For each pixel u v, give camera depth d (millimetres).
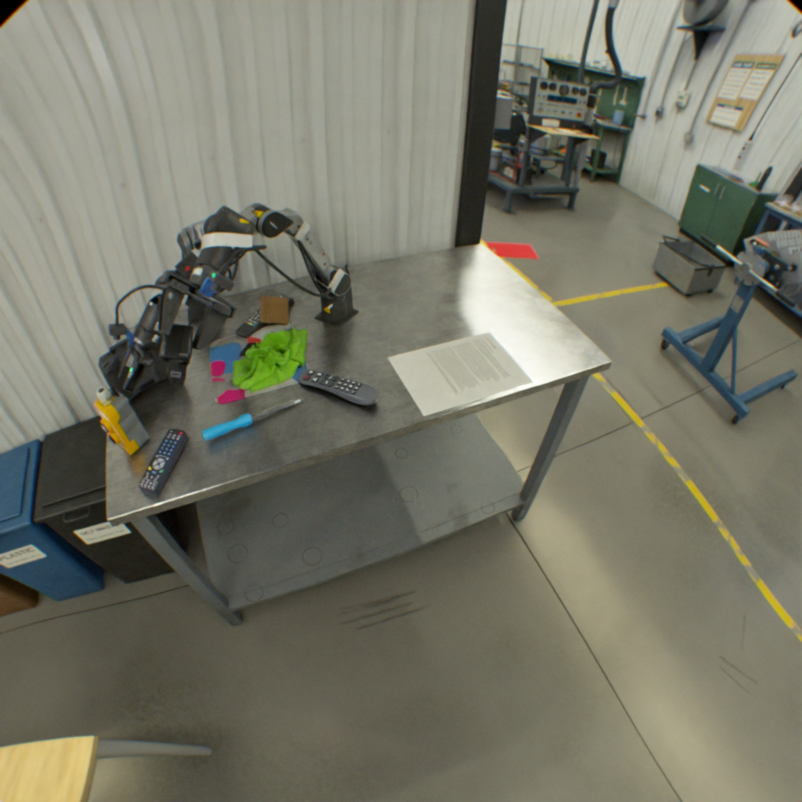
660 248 3170
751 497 1869
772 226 3253
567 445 2095
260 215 841
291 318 1218
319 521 1610
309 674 1396
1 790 556
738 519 1787
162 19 685
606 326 2762
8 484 1105
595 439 2128
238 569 1468
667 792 1050
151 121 826
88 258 1007
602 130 4379
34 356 1088
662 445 2101
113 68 702
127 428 846
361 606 1578
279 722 1264
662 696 1279
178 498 832
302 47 847
